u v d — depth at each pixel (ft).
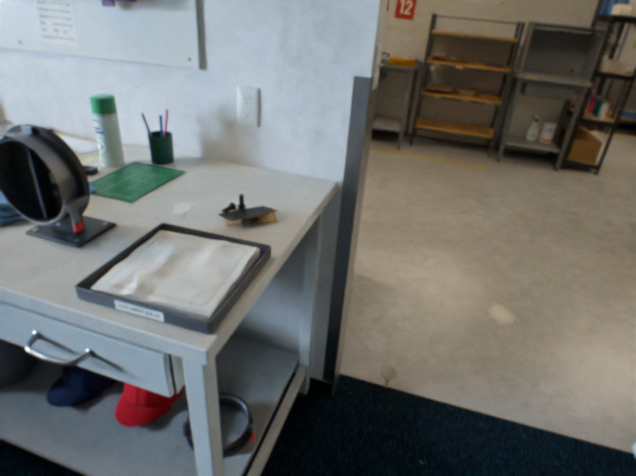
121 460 3.872
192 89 4.157
